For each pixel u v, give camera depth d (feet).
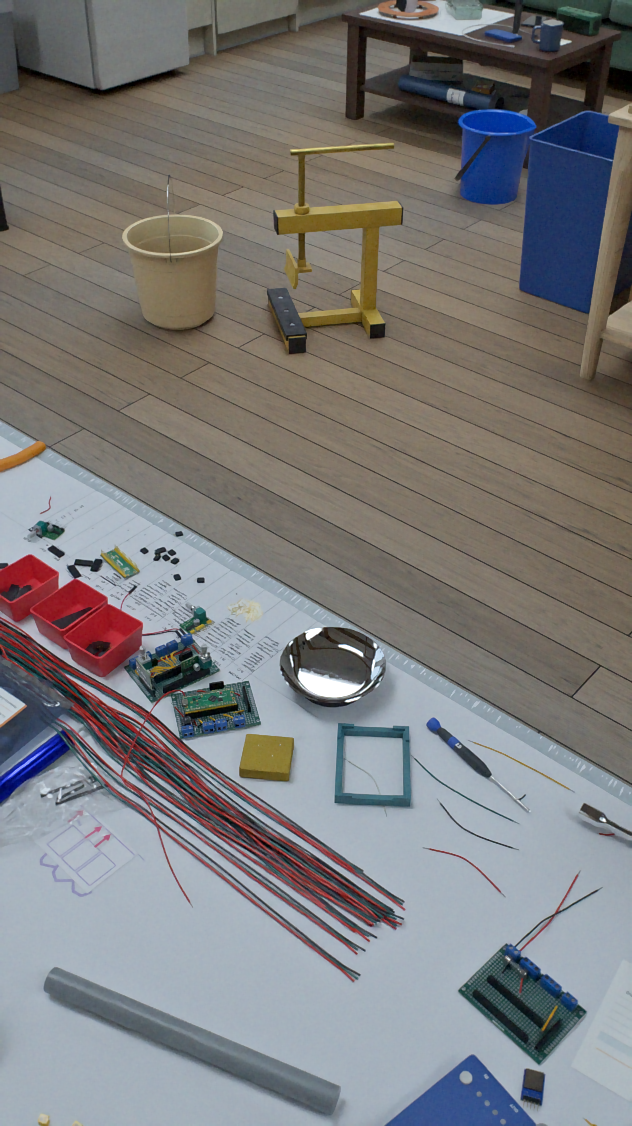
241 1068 2.619
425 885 3.077
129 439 9.245
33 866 3.111
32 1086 2.633
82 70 16.253
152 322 10.713
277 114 15.841
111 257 12.028
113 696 3.612
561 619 7.570
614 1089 2.641
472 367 10.248
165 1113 2.588
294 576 7.892
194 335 10.670
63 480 4.563
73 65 16.331
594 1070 2.676
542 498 8.660
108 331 10.714
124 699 3.596
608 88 16.980
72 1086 2.634
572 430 9.429
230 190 13.572
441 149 14.788
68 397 9.756
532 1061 2.694
